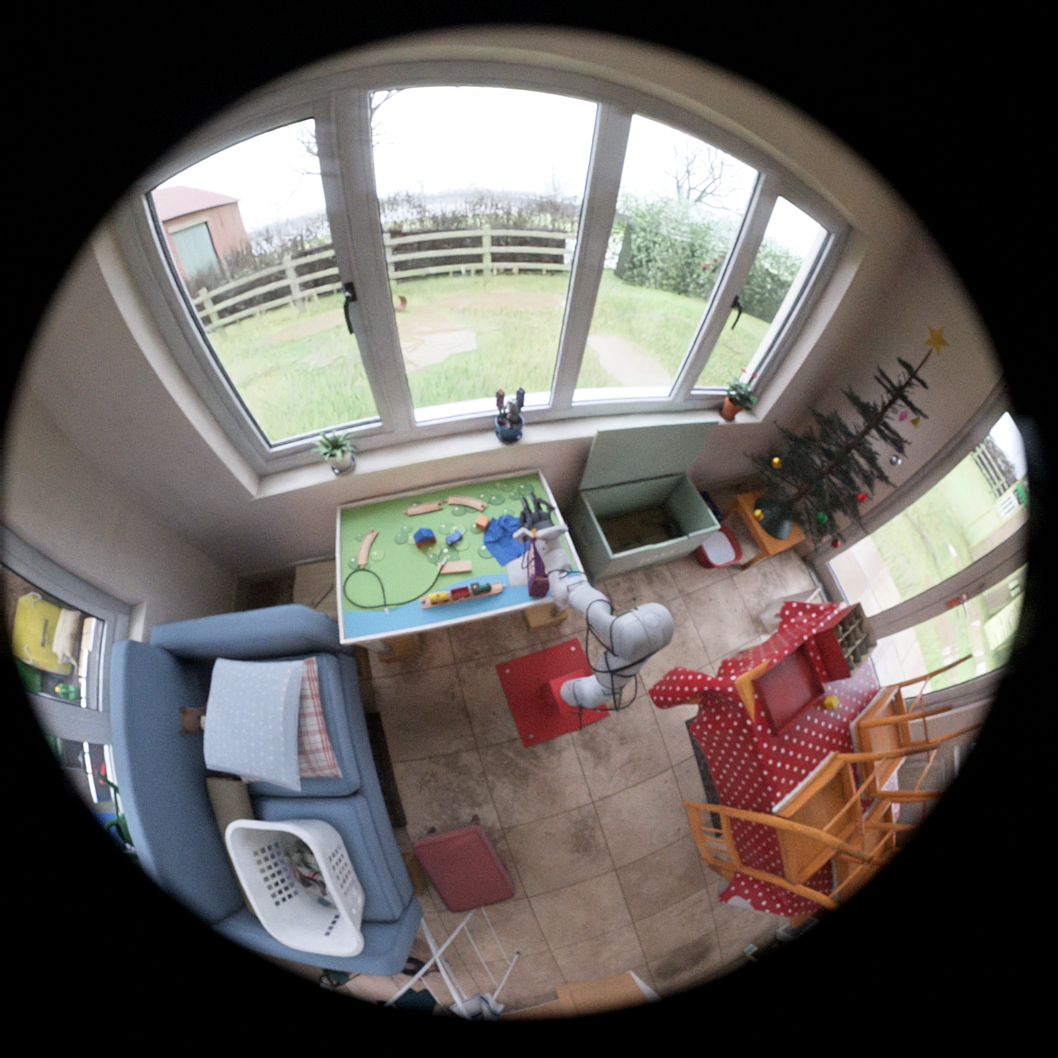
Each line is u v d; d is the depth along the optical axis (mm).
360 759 889
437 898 796
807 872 316
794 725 689
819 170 285
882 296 710
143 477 732
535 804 1122
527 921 735
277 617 840
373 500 1261
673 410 1484
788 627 1103
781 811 503
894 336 792
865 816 388
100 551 574
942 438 692
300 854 500
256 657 930
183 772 527
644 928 653
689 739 1283
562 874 905
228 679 674
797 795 522
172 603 932
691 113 294
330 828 609
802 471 1244
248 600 1539
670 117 322
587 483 1553
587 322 962
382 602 1058
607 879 875
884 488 1150
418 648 1414
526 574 1148
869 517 1312
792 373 1233
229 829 403
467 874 743
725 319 1024
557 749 1276
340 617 994
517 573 1148
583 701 794
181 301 466
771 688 766
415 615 1043
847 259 630
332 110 226
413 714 1331
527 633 1588
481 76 230
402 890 610
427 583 1109
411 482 1298
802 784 554
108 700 466
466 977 457
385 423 1144
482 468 1348
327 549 1549
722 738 844
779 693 754
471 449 1236
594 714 1362
